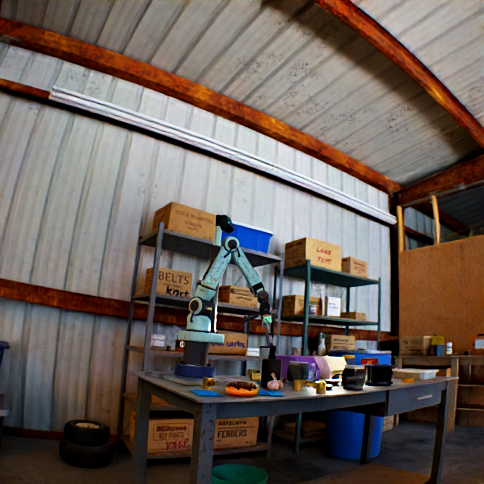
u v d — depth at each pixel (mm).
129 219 3373
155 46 3395
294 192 4612
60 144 3122
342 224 5022
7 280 2670
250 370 1775
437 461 1685
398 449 3022
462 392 3837
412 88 3676
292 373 1561
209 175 3957
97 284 3103
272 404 1146
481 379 3730
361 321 3784
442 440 1708
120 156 3428
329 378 1794
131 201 3414
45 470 1912
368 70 3518
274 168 4074
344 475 1881
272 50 3393
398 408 1489
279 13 2938
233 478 1434
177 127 3484
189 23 3083
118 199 3366
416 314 4811
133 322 3230
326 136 4739
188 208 3004
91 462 2129
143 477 1368
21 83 2993
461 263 4358
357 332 4785
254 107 4273
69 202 3089
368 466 2025
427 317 4645
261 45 3357
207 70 3724
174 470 2373
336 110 4212
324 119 4406
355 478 1818
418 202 5269
